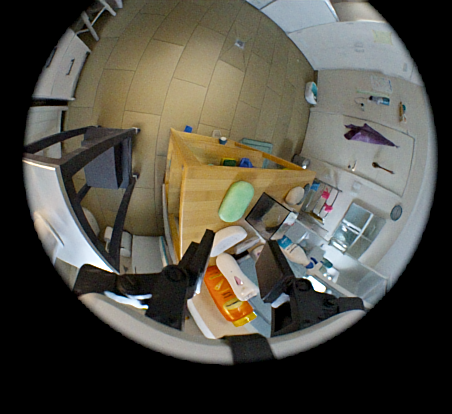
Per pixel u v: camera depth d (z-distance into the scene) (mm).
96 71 308
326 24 439
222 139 823
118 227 276
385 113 548
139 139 697
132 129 520
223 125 1014
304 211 1524
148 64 542
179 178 466
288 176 282
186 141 438
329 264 386
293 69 1247
